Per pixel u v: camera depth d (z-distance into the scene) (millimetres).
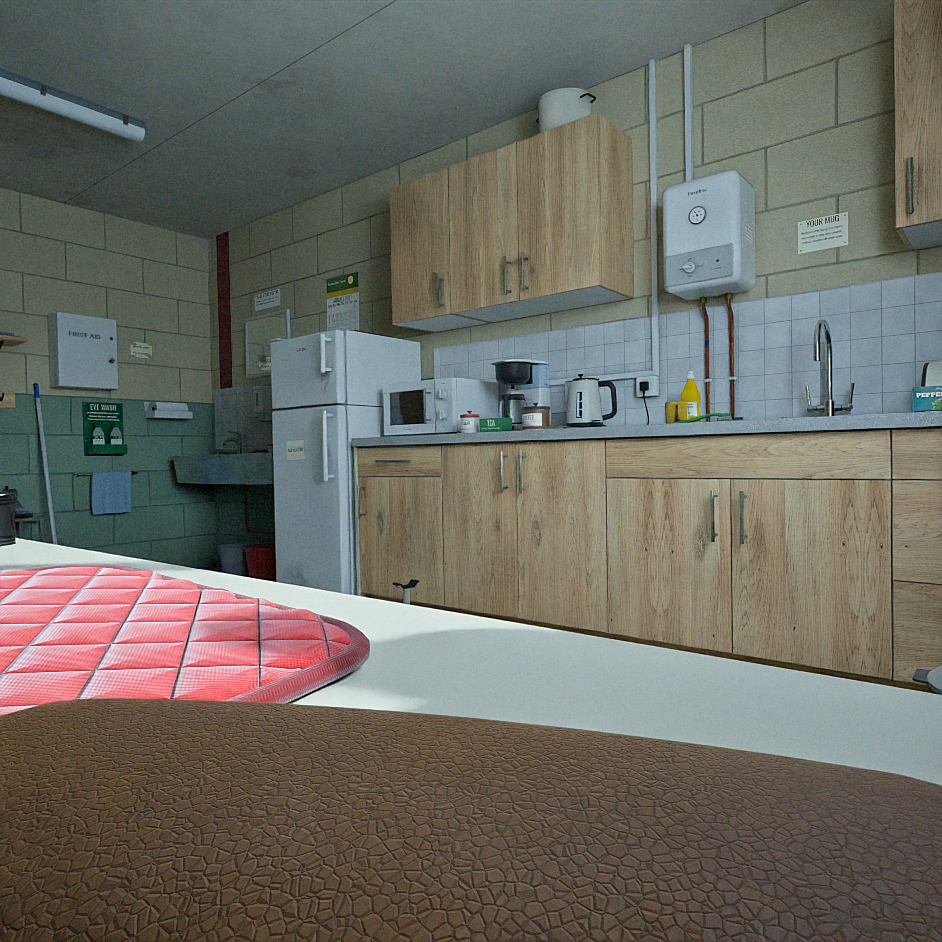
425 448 3057
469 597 2922
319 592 387
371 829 69
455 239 3250
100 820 73
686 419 2553
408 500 3133
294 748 85
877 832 67
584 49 2847
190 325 5088
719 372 2798
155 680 198
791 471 2102
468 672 240
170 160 3823
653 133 2932
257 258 4800
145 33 2685
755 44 2683
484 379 3559
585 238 2815
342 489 3355
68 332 4296
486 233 3134
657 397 2968
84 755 86
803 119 2583
